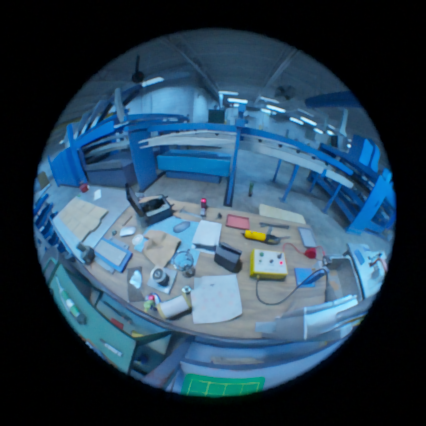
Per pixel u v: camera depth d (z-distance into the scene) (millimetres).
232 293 414
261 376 103
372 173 970
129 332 549
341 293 487
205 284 442
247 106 9641
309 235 670
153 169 2741
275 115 9493
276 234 674
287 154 1900
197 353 348
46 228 547
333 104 1254
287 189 2380
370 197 1118
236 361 272
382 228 1439
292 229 712
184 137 2093
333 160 1605
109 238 529
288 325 128
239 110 1193
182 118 3003
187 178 2989
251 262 498
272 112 8867
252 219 763
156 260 475
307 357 110
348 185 1746
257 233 616
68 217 583
